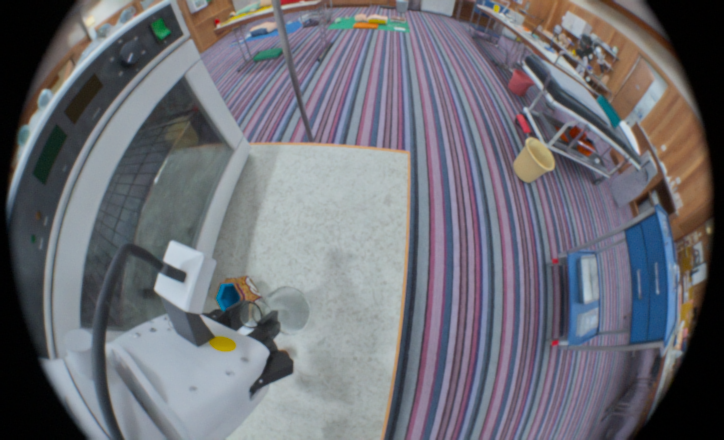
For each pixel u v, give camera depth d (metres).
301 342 0.273
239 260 0.325
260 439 0.182
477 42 2.536
